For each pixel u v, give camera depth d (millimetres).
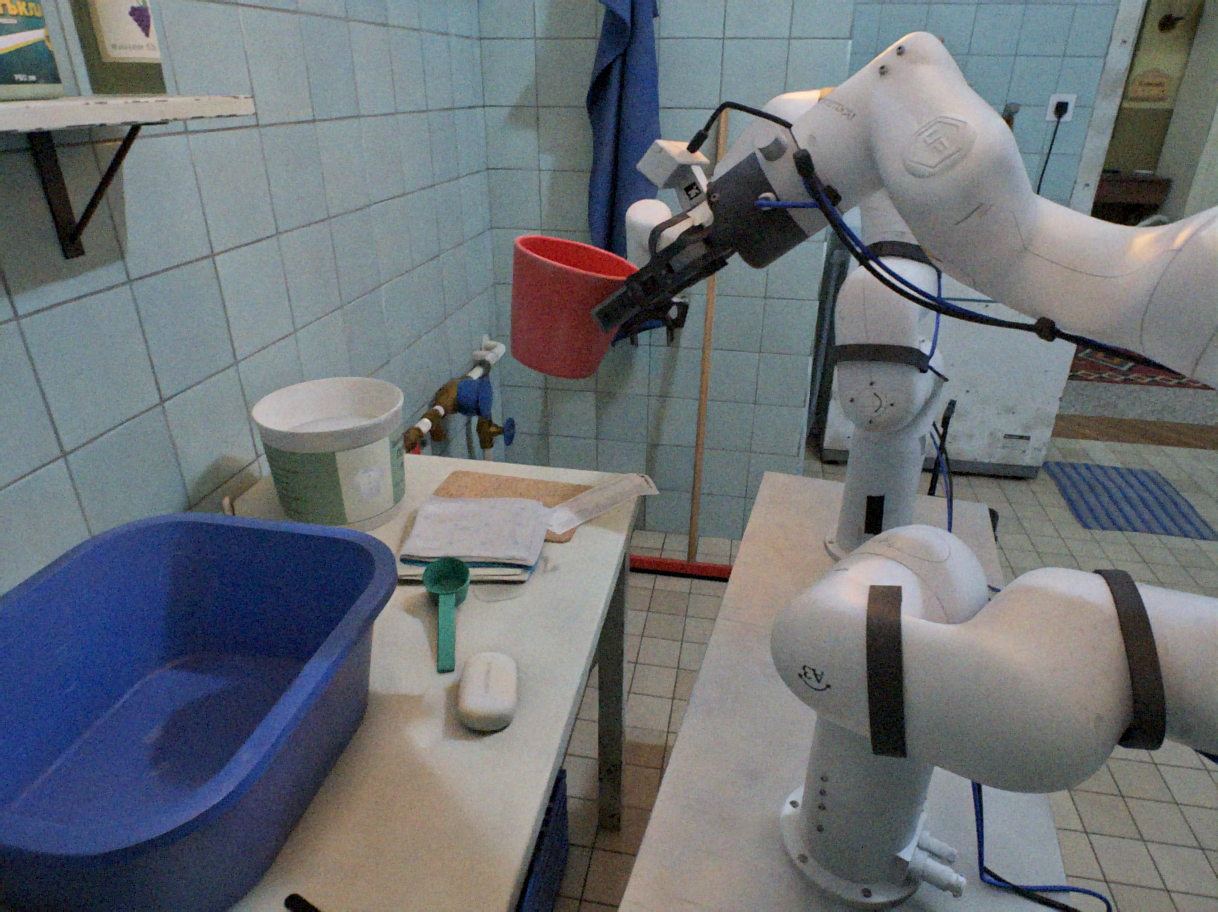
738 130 1865
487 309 2114
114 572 730
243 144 1059
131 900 496
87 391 841
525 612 868
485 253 2060
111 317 865
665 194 1963
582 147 1949
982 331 2516
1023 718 386
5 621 628
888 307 840
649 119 1761
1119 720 390
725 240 549
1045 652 392
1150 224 4565
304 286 1237
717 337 2102
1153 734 390
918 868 611
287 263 1186
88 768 660
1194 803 1507
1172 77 4352
